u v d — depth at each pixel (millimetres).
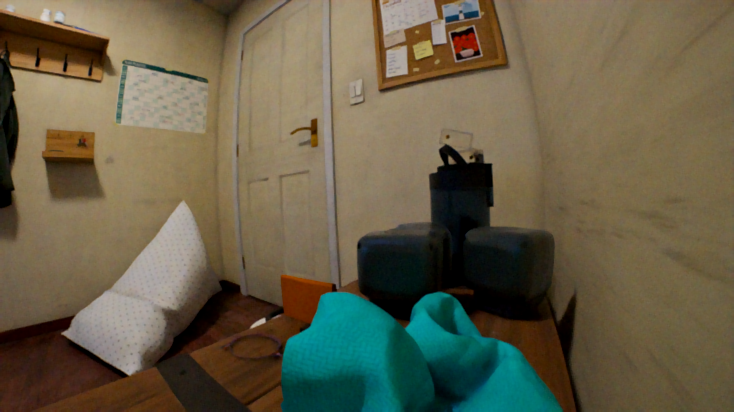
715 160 65
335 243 1177
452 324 226
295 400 102
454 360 154
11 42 578
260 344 288
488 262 324
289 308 373
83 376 584
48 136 819
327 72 1138
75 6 794
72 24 810
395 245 336
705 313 68
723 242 62
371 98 1035
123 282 963
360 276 360
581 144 297
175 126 1503
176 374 204
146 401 157
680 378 75
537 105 649
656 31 87
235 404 176
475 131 819
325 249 1235
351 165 1115
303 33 1244
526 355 222
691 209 85
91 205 1060
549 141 545
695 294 77
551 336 246
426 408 141
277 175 1398
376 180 1053
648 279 128
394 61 948
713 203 68
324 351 103
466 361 155
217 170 1804
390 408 85
